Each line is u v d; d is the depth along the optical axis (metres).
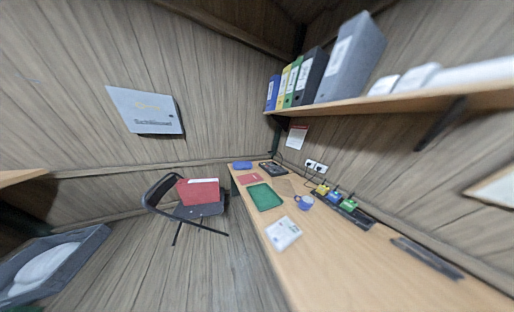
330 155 0.744
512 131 0.290
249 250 0.838
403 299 0.289
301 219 0.516
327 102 0.437
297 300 0.273
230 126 0.976
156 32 0.547
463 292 0.312
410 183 0.453
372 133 0.539
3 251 0.635
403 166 0.464
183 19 0.561
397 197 0.491
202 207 0.803
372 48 0.420
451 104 0.243
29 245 0.667
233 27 0.631
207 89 0.760
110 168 0.738
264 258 0.796
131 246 0.804
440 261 0.352
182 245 0.836
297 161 1.040
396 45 0.441
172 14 0.539
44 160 0.614
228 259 0.773
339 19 0.602
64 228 0.812
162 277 0.661
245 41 0.688
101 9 0.459
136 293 0.595
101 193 0.821
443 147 0.379
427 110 0.377
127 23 0.501
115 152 0.729
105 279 0.636
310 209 0.585
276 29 0.747
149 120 0.643
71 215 0.814
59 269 0.586
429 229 0.426
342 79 0.439
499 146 0.306
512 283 0.298
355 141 0.606
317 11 0.679
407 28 0.414
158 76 0.630
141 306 0.555
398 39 0.435
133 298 0.578
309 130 0.872
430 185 0.411
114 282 0.627
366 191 0.590
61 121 0.568
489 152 0.318
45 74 0.482
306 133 0.903
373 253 0.394
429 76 0.299
